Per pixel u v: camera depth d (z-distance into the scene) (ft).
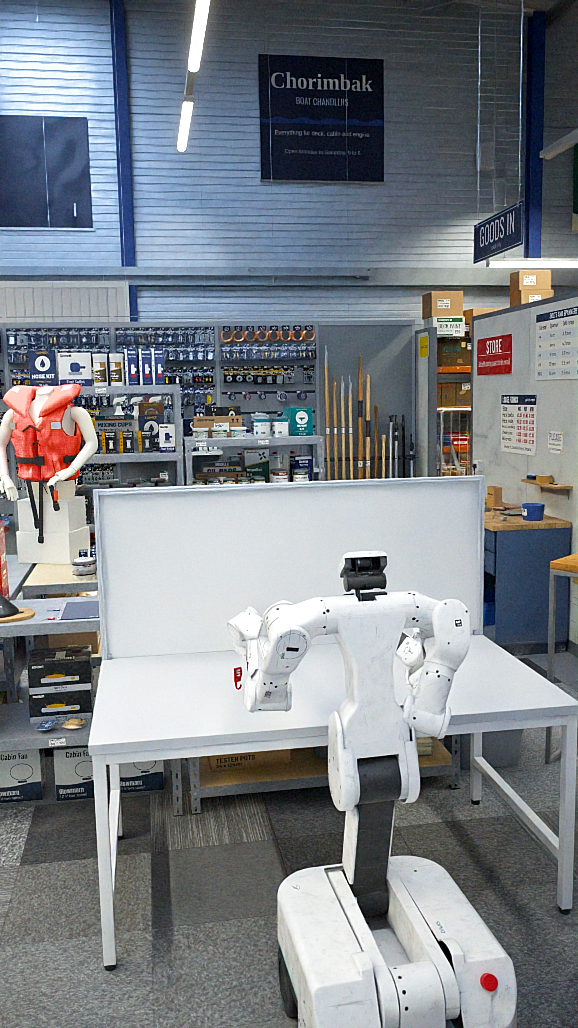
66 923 9.609
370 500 11.475
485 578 21.677
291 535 11.363
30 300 31.849
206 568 11.237
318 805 12.248
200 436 18.120
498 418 22.411
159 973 8.743
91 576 13.976
